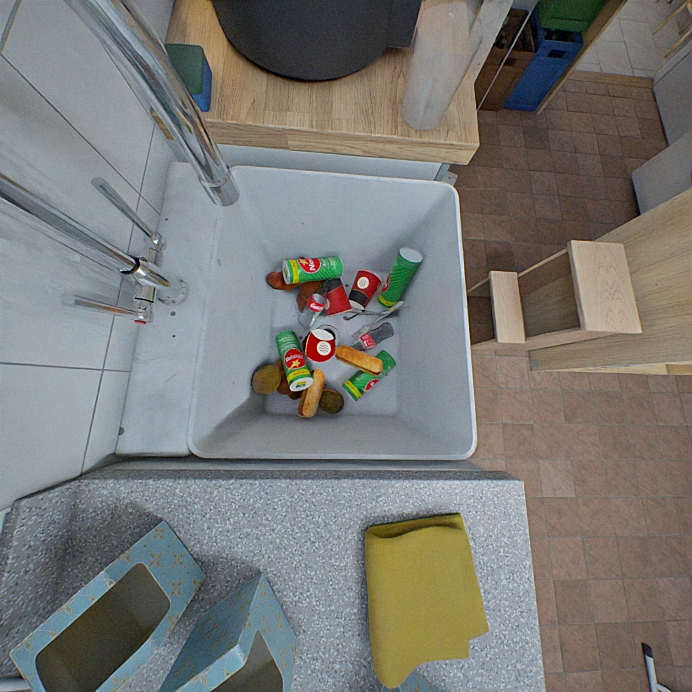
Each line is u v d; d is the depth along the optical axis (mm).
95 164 280
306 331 683
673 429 1283
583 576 1119
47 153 233
